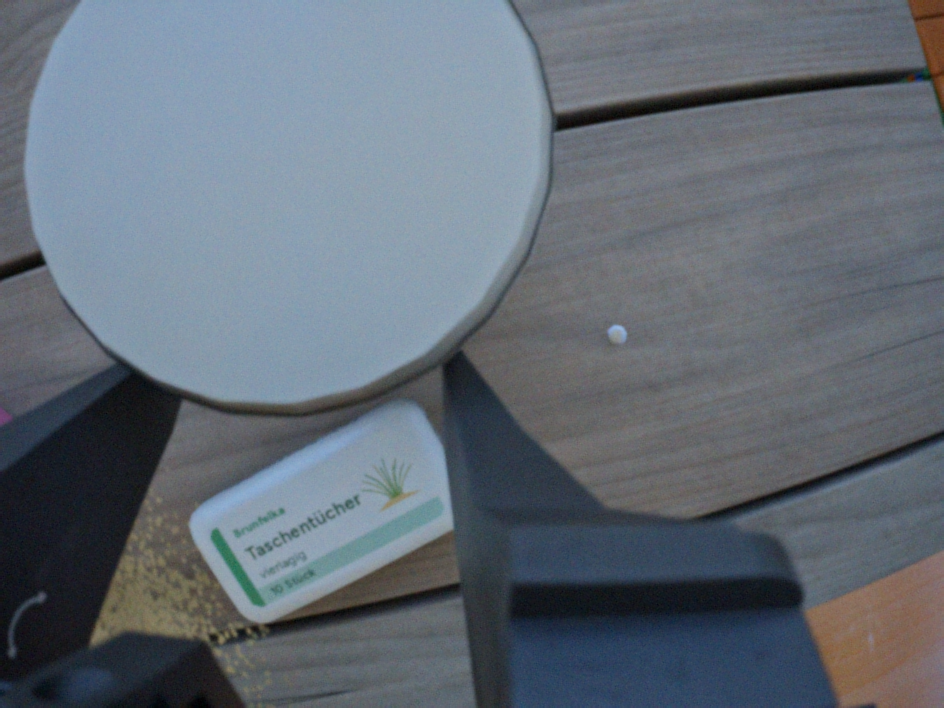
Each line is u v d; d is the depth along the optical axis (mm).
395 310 89
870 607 260
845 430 254
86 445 94
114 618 239
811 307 248
